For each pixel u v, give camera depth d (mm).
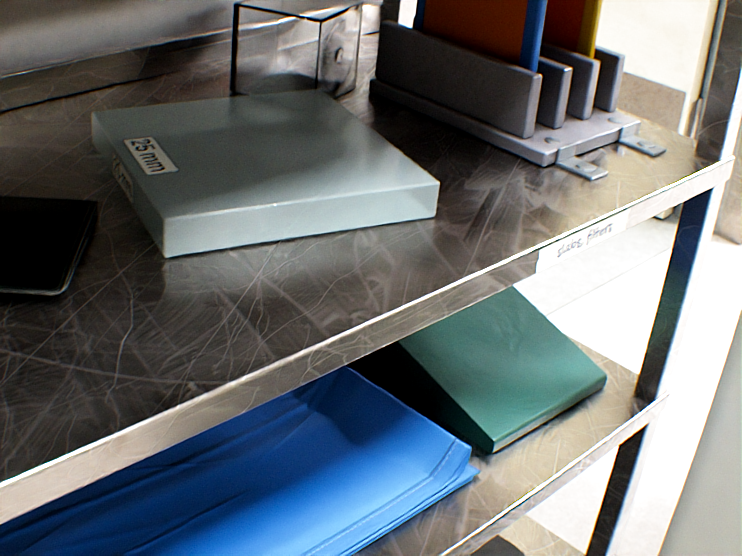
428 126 795
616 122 811
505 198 689
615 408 900
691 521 709
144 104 788
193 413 467
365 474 782
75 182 655
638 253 2029
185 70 867
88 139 719
